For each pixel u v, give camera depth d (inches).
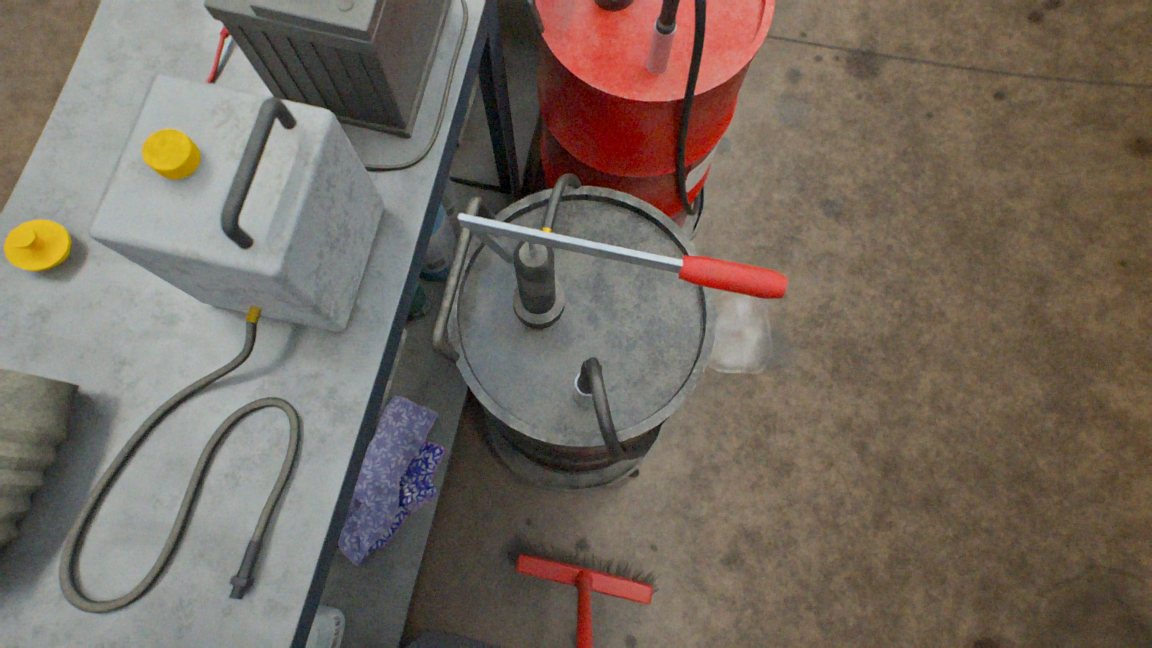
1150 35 75.81
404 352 58.60
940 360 66.77
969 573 61.76
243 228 24.17
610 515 62.73
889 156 72.49
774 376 66.25
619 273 37.28
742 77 42.83
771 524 62.65
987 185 71.62
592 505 62.95
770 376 66.25
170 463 29.79
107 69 34.77
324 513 29.25
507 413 34.65
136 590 28.13
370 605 53.34
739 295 68.42
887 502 63.26
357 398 30.54
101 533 29.06
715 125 45.77
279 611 28.26
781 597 61.06
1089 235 70.18
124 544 28.95
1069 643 60.52
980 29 76.41
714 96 41.27
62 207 32.85
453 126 35.54
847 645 60.13
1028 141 72.91
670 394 35.51
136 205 24.36
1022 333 67.52
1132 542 62.69
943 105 74.05
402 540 54.58
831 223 70.50
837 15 76.98
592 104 41.72
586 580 52.61
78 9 76.29
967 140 72.97
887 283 68.81
